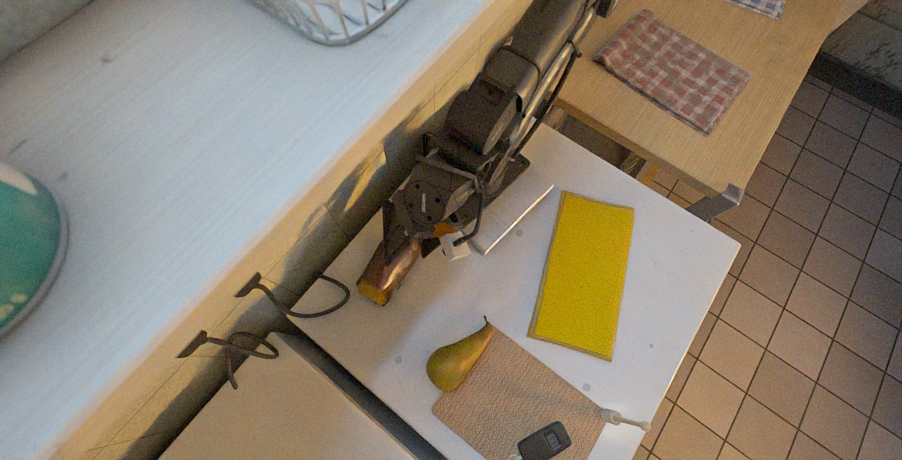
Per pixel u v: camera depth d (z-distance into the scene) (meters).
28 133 0.191
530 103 0.502
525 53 0.399
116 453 0.528
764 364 1.387
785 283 1.490
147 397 0.509
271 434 0.546
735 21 0.807
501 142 0.514
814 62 1.868
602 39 0.789
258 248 0.178
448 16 0.219
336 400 0.562
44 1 0.207
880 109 1.773
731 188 0.672
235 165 0.185
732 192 0.669
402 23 0.217
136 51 0.209
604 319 0.597
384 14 0.214
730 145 0.702
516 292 0.618
